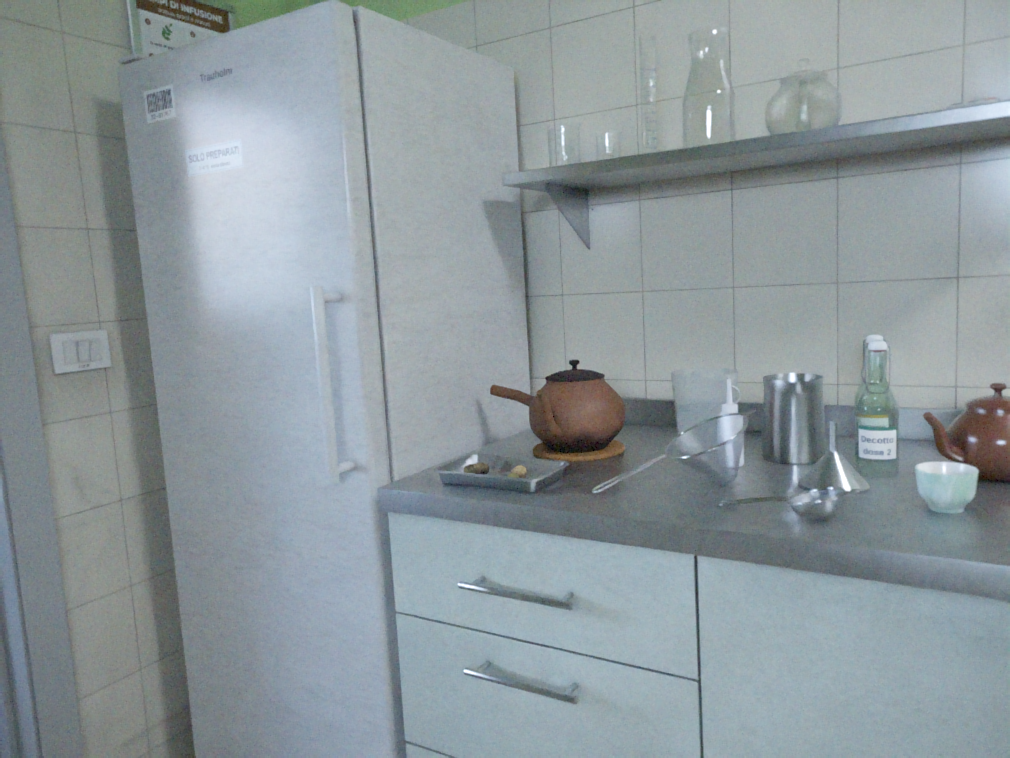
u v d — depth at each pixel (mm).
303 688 1530
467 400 1610
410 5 1931
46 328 1594
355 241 1315
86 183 1660
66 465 1633
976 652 900
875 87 1429
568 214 1669
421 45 1459
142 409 1777
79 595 1662
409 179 1435
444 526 1287
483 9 1827
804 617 997
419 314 1467
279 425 1465
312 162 1332
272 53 1346
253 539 1550
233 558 1590
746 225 1580
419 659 1356
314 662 1503
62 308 1620
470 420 1621
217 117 1439
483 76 1642
